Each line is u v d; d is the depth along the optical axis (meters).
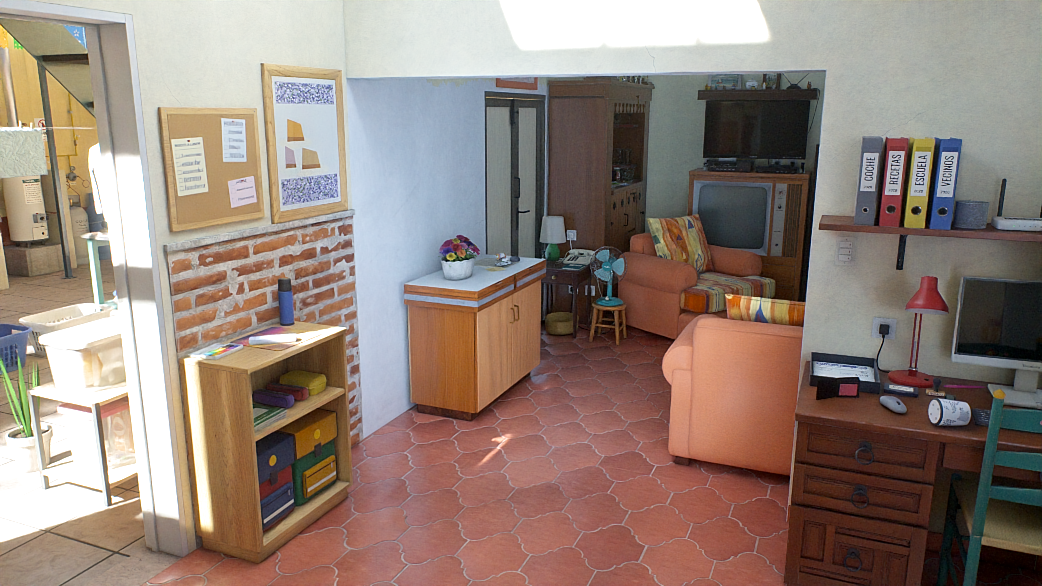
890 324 3.054
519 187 5.894
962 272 2.925
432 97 4.593
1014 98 2.748
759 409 3.669
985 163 2.823
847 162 3.002
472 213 5.224
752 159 7.093
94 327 3.682
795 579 2.787
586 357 5.672
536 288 5.078
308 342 3.190
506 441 4.212
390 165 4.241
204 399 2.977
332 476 3.499
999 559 3.074
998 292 2.766
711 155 6.942
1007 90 2.751
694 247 6.333
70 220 8.733
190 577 2.972
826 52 2.952
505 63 3.465
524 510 3.480
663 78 7.254
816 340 3.186
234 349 3.054
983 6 2.727
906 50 2.847
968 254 2.905
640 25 3.201
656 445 4.168
